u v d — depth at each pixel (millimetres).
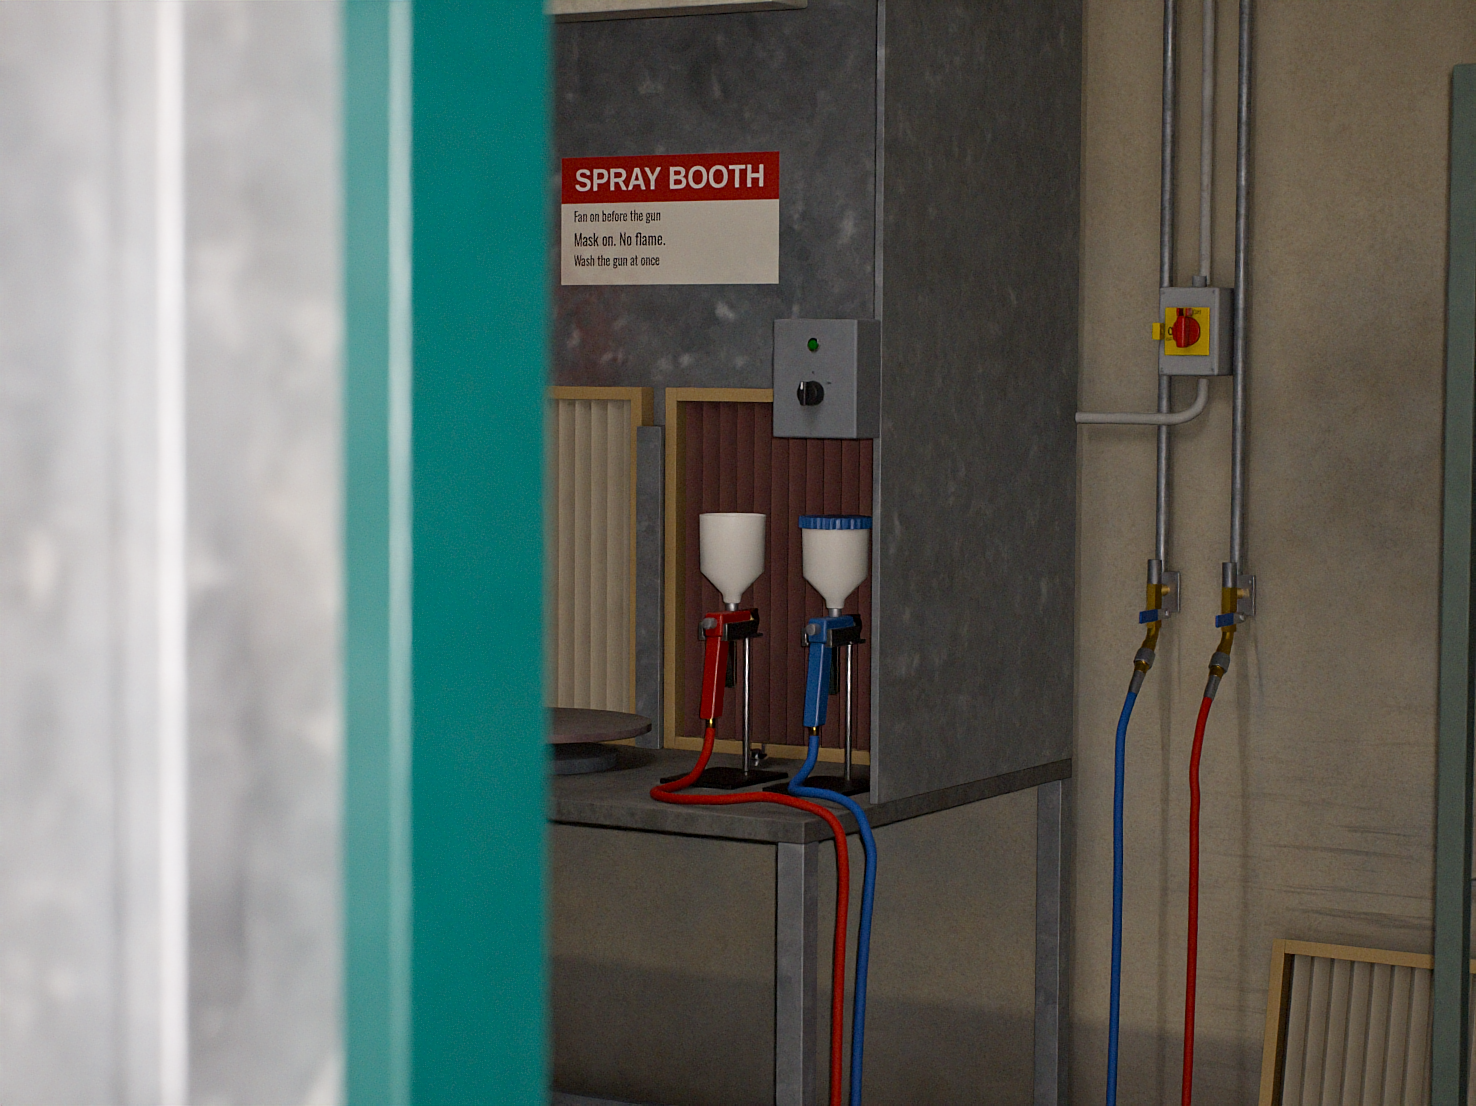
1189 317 4697
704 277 4940
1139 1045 4888
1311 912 4732
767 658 4901
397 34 957
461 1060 1002
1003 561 4669
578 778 4616
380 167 962
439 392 978
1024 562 4728
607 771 4696
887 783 4391
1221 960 4811
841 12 4792
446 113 976
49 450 868
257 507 944
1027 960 4980
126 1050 900
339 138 970
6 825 860
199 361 888
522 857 1026
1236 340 4719
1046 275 4753
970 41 4515
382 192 962
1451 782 3398
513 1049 1026
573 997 5432
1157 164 4798
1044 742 4810
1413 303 4603
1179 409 4800
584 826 5402
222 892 905
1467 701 3386
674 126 4955
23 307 858
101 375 885
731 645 4595
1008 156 4631
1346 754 4691
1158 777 4849
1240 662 4770
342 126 969
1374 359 4637
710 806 4339
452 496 986
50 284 866
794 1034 4223
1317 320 4679
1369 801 4676
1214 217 4755
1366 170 4629
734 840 5248
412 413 967
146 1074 896
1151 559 4784
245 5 899
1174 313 4715
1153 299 4813
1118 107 4826
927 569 4467
